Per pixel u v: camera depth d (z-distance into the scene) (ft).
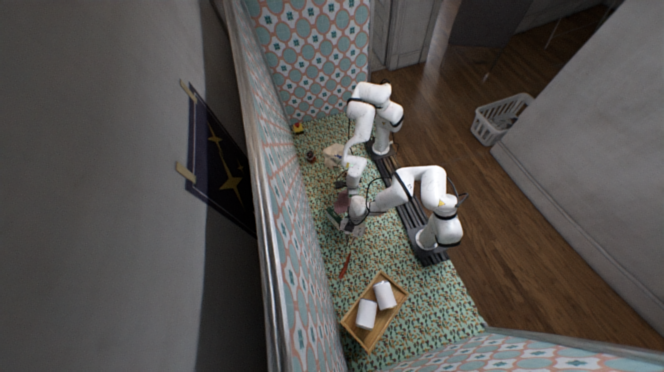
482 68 10.695
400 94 10.236
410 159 8.475
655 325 5.818
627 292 5.998
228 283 1.419
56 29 0.932
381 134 4.726
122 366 0.774
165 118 1.295
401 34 9.925
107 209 0.840
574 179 6.212
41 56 0.846
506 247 6.762
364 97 3.586
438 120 9.353
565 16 11.844
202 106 1.772
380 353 3.546
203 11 2.627
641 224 5.414
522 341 2.769
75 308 0.699
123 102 1.064
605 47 5.228
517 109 8.858
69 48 0.942
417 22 9.747
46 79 0.828
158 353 0.885
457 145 8.678
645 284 5.720
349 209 3.695
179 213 1.161
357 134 3.605
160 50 1.496
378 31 10.785
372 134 5.746
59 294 0.677
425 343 3.584
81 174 0.805
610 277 6.176
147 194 1.011
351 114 3.523
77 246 0.735
